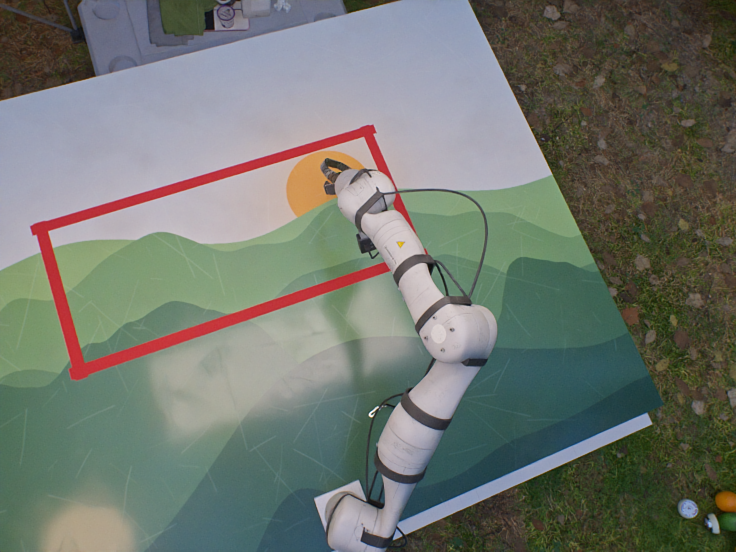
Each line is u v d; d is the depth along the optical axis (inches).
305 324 59.36
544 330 62.08
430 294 38.13
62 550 51.71
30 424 54.06
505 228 64.64
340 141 65.11
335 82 66.98
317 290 60.41
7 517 51.89
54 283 57.59
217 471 54.83
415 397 40.34
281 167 63.51
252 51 66.81
